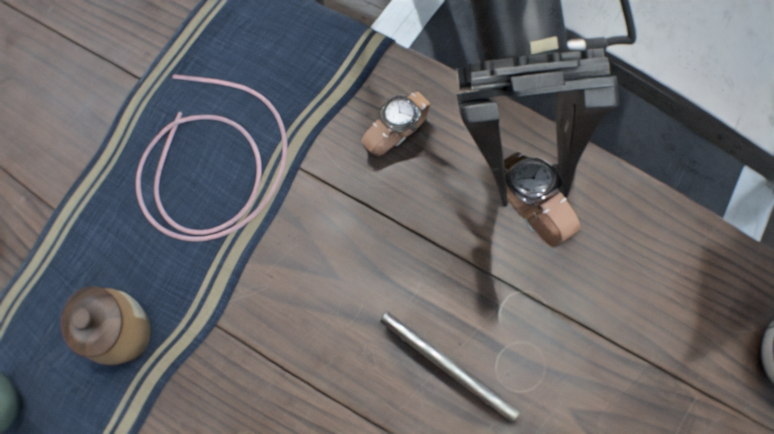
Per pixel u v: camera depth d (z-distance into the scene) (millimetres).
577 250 615
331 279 611
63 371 584
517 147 647
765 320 590
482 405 574
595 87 339
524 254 615
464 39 1243
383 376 584
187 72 679
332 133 655
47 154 656
